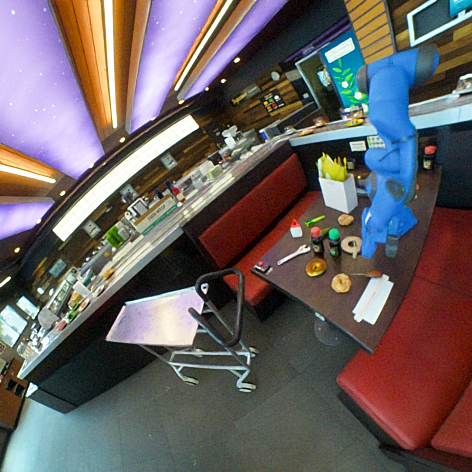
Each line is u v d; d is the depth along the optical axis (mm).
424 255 325
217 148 5922
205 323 585
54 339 1549
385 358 326
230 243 1428
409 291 350
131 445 1185
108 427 1494
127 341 961
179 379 1537
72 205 5103
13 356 4508
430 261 289
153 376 1761
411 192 183
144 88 1780
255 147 1995
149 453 1041
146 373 1857
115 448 1221
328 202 795
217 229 1360
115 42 854
